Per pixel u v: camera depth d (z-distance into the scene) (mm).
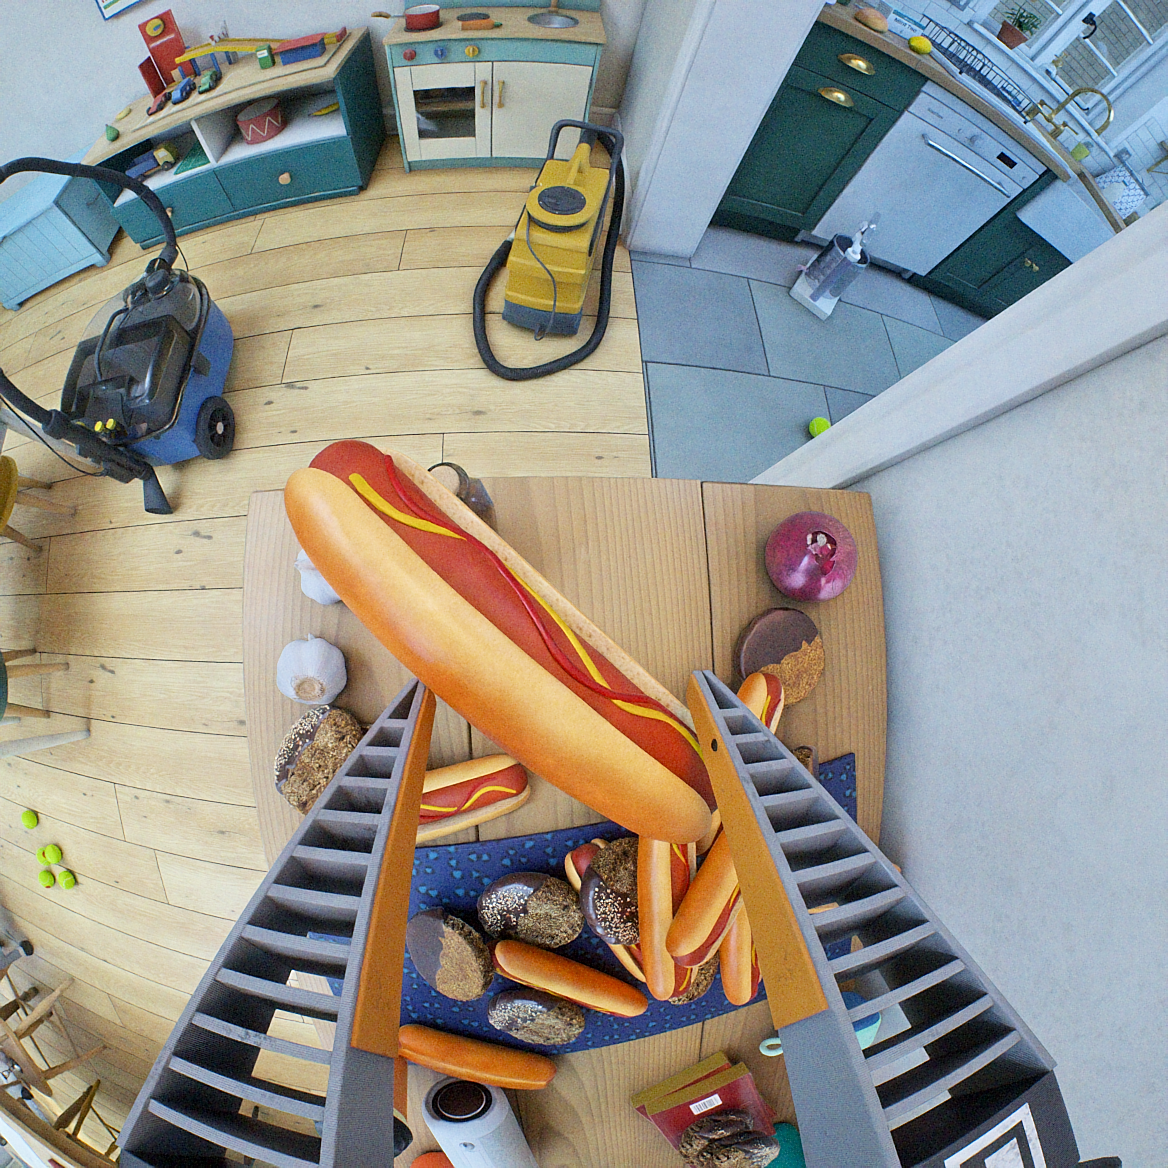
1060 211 742
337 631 325
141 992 772
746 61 582
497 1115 235
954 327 1503
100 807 864
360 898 64
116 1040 676
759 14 450
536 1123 287
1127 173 571
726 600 369
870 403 393
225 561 1022
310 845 75
